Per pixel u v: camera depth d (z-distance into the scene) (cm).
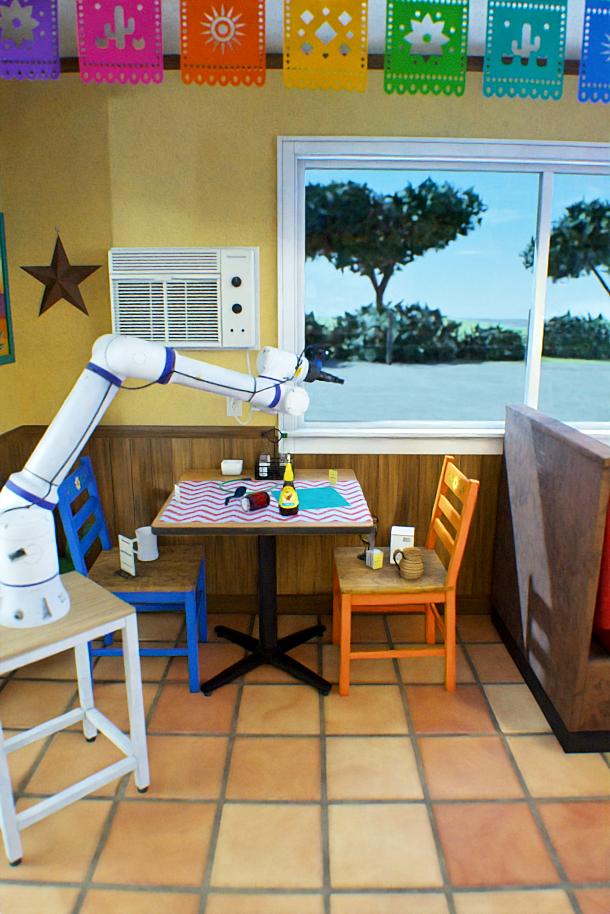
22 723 227.8
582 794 194.8
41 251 274.3
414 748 218.0
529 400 293.6
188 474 280.6
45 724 207.0
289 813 188.7
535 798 194.1
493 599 300.8
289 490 225.1
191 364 195.6
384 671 264.1
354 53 185.1
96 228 272.1
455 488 250.1
